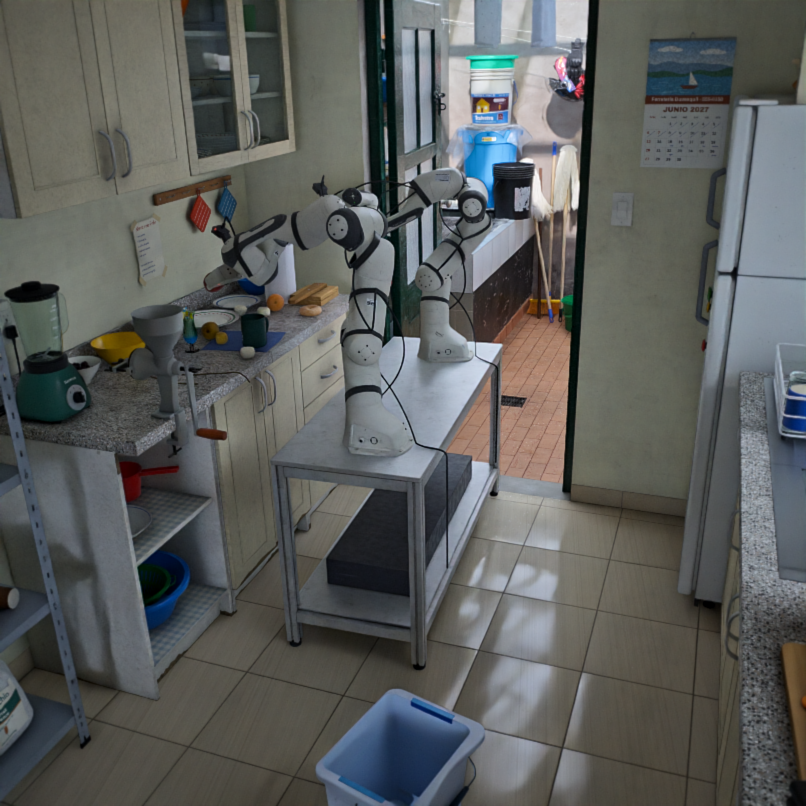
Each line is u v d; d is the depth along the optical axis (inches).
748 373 98.59
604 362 133.01
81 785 89.63
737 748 66.37
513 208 219.47
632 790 87.28
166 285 125.35
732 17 109.67
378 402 100.78
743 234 95.13
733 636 76.60
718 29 110.73
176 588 111.77
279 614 116.60
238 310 128.03
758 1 108.00
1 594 84.78
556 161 237.46
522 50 229.62
